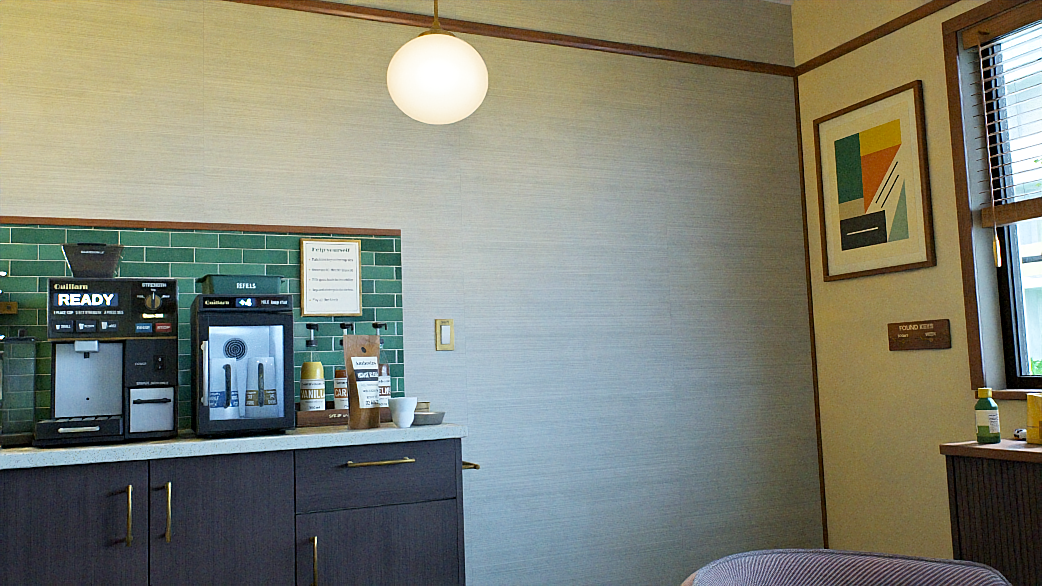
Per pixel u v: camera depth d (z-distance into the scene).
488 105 3.299
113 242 2.712
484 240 3.238
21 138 2.644
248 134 2.923
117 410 2.349
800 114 3.913
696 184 3.660
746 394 3.661
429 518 2.439
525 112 3.360
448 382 3.127
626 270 3.478
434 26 2.789
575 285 3.377
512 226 3.291
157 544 2.151
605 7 3.558
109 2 2.784
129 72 2.788
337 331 2.972
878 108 3.479
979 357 3.057
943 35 3.199
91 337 2.241
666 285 3.550
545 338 3.303
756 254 3.754
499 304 3.238
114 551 2.111
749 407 3.661
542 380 3.281
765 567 1.380
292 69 3.005
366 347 2.500
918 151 3.282
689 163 3.656
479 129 3.274
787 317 3.791
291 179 2.967
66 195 2.680
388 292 3.058
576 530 3.278
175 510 2.175
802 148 3.901
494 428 3.183
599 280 3.423
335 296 2.968
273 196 2.937
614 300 3.442
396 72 2.678
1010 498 2.509
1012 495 2.502
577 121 3.452
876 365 3.504
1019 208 2.957
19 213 2.623
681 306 3.570
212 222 2.848
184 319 2.775
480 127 3.276
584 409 3.341
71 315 2.227
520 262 3.290
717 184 3.705
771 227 3.803
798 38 3.927
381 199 3.091
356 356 2.457
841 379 3.679
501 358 3.221
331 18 3.079
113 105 2.759
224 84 2.906
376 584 2.361
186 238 2.801
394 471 2.411
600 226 3.449
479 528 3.122
